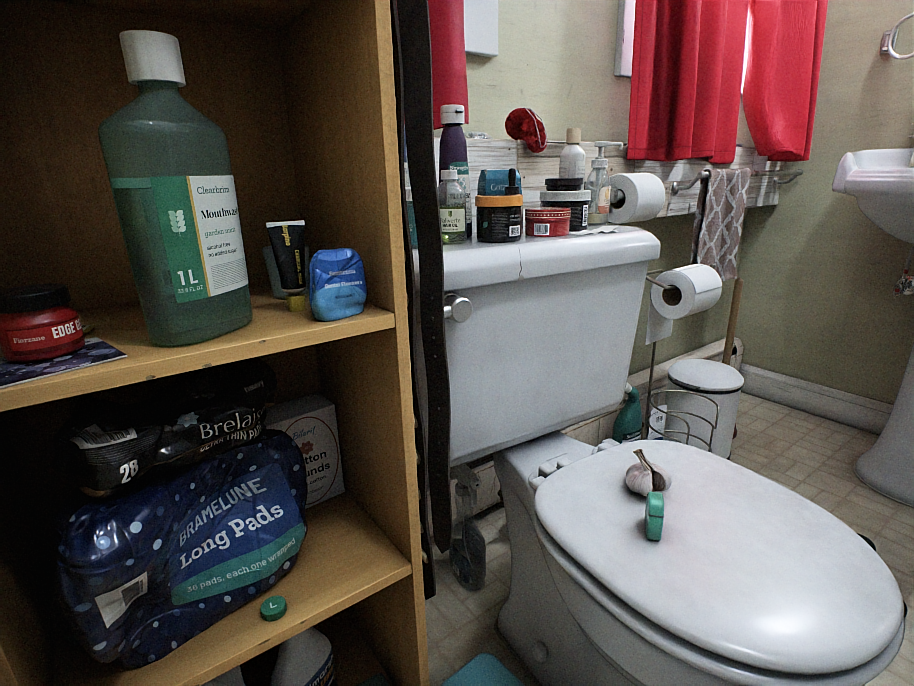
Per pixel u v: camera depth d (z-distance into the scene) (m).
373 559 0.664
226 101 0.632
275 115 0.670
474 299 0.712
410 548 0.648
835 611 0.496
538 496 0.695
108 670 0.518
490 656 0.823
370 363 0.627
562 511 0.657
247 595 0.589
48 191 0.552
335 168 0.590
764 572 0.546
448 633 0.962
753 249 1.838
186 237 0.429
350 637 0.919
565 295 0.804
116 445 0.463
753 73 1.420
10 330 0.399
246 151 0.660
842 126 1.547
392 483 0.651
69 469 0.459
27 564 0.529
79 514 0.444
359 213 0.563
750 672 0.464
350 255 0.526
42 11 0.513
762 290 1.842
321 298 0.508
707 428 1.421
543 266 0.737
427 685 0.737
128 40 0.396
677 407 1.459
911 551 1.134
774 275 1.798
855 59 1.487
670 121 1.234
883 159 1.408
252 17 0.589
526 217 0.823
